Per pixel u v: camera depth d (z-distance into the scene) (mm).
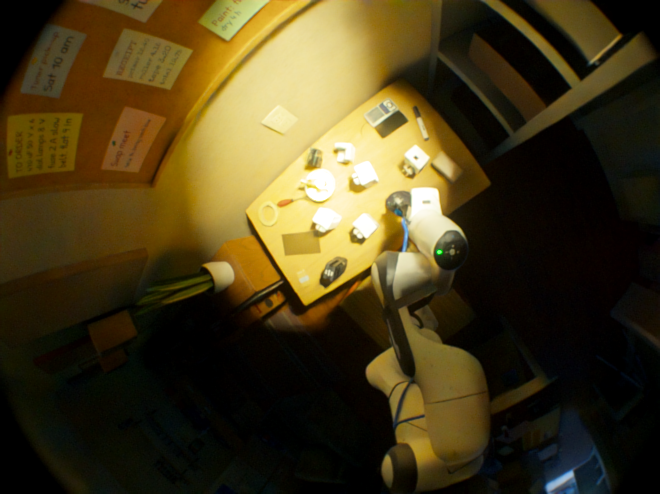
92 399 907
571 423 1090
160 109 274
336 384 1955
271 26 258
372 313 927
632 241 773
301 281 882
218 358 2504
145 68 177
